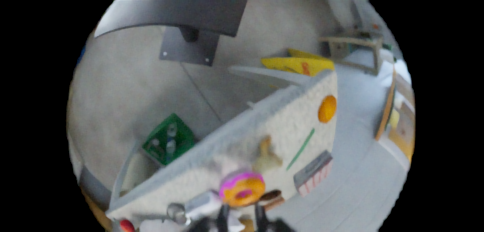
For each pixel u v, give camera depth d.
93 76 0.436
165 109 0.912
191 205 0.212
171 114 0.921
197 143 1.138
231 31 0.167
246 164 0.220
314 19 0.917
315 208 0.358
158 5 0.099
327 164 0.289
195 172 0.188
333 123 0.279
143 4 0.082
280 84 0.361
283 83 0.341
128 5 0.062
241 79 1.028
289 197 0.428
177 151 0.997
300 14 0.858
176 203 0.215
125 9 0.064
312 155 0.309
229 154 0.194
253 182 0.203
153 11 0.102
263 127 0.192
